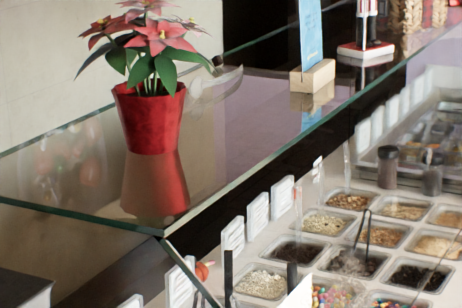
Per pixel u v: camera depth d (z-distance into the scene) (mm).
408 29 2191
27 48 3246
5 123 3197
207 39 4429
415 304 2163
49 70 3375
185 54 1349
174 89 1297
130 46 1290
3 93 3166
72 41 3474
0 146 3191
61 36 3410
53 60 3388
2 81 3153
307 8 1706
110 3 3662
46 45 3339
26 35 3232
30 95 3297
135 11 1340
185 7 4198
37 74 3316
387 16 2226
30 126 3322
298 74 1708
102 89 3696
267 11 6737
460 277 2260
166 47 1348
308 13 1713
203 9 4352
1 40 3119
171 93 1294
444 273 2326
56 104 3441
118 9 3718
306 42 1714
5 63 3154
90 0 3540
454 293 2182
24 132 3296
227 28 6204
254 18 6557
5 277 1153
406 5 2170
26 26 3225
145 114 1361
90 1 3541
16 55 3199
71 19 3450
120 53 1326
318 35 1773
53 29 3362
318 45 1777
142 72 1306
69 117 3525
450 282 2236
